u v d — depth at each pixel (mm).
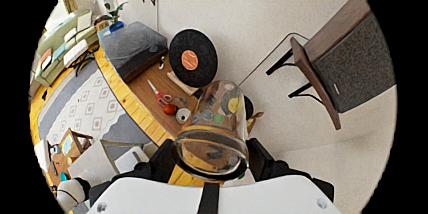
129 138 957
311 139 463
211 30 412
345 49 63
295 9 171
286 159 658
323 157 363
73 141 347
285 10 195
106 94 1011
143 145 993
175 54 472
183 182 970
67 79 669
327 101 131
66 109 569
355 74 64
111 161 317
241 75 511
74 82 758
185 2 345
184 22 445
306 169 428
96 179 207
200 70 462
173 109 447
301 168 471
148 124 1118
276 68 334
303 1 134
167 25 514
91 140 700
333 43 81
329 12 98
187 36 387
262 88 487
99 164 264
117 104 1040
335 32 78
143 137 1030
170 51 475
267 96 500
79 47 645
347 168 161
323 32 125
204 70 452
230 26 353
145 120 1122
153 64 564
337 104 121
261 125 699
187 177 1012
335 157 277
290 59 305
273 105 513
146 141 1025
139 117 1107
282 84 399
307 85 315
